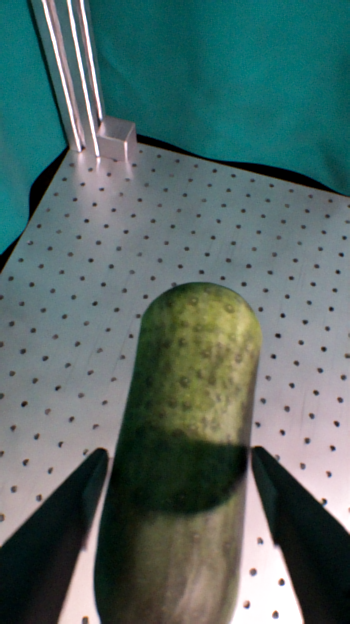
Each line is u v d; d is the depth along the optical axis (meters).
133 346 0.471
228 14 0.414
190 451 0.153
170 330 0.176
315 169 0.560
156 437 0.156
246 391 0.176
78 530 0.123
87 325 0.492
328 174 0.555
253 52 0.445
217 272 0.512
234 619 0.374
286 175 1.675
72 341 0.471
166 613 0.131
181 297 0.181
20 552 0.097
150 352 0.178
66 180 0.559
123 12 0.452
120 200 0.549
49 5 0.418
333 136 0.509
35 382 0.463
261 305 0.496
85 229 0.530
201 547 0.141
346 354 0.480
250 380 0.181
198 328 0.173
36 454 0.423
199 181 0.566
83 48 0.454
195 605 0.134
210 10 0.416
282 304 0.498
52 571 0.099
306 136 0.525
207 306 0.177
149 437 0.158
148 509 0.145
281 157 0.564
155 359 0.174
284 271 0.515
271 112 0.508
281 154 0.560
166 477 0.149
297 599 0.108
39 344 0.468
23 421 0.435
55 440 0.429
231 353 0.173
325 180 0.565
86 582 0.381
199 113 0.525
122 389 0.452
